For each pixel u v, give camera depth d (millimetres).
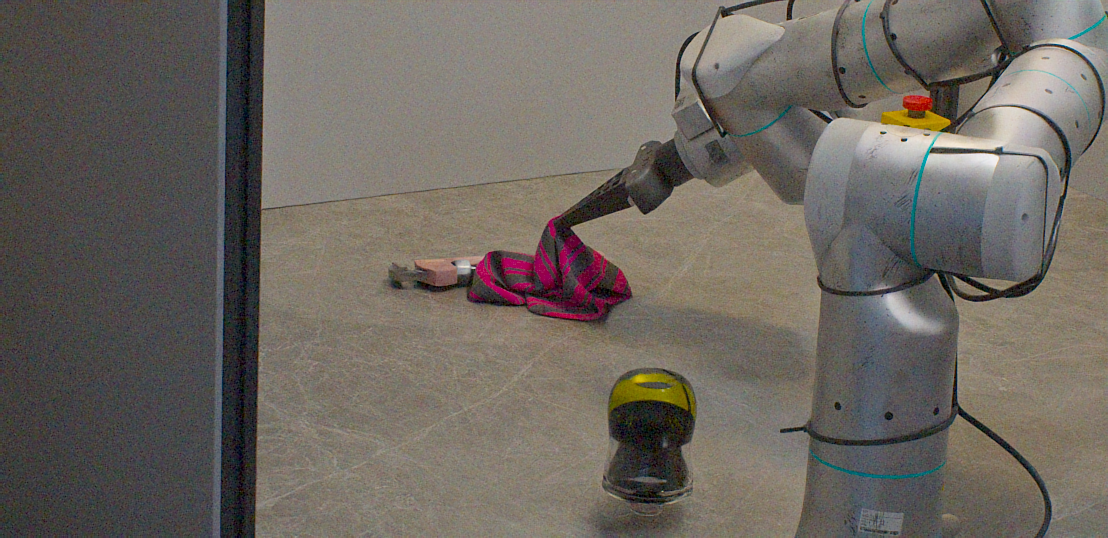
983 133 2611
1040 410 3129
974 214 2514
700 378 3174
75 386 2490
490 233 3626
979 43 2931
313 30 3638
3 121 2579
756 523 2806
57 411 2538
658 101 3919
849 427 2612
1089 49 2792
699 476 2911
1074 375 3237
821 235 2588
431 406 3059
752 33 3097
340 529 2747
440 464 2910
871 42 2995
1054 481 2941
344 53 3668
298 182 3690
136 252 2327
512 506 2818
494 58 3776
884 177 2545
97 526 2480
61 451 2540
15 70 2535
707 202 3792
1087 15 2861
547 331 3295
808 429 2660
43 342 2550
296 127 3666
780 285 3486
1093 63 2775
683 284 3473
